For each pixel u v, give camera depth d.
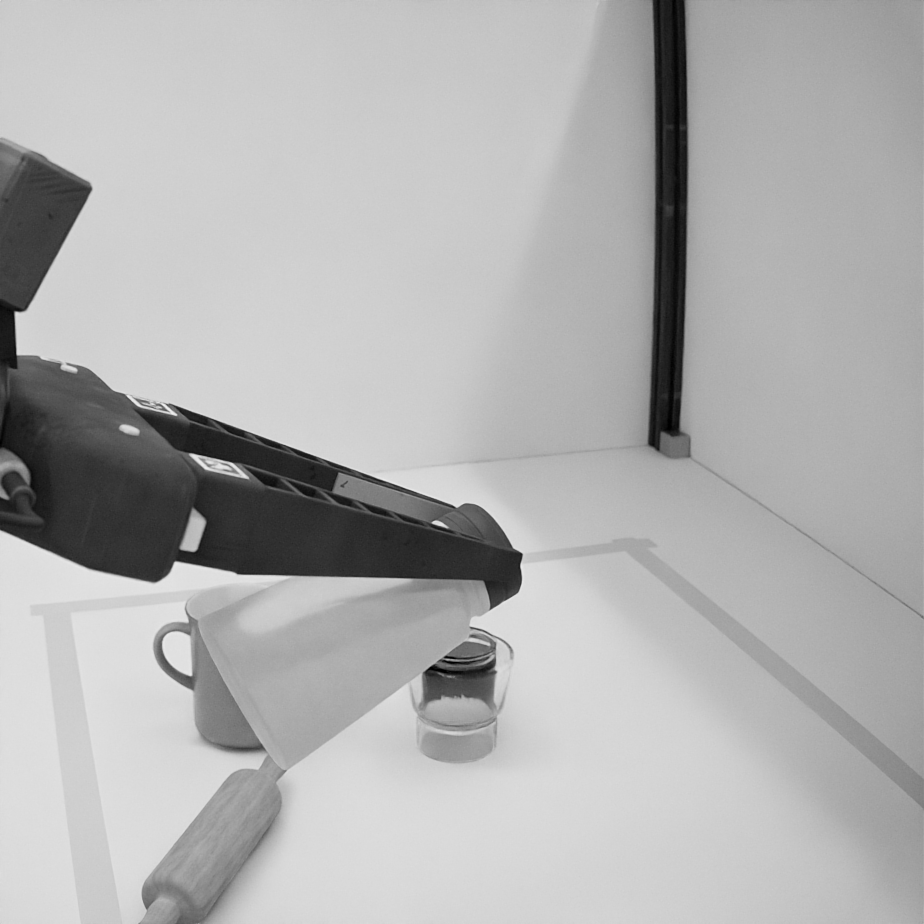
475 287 1.560
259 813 0.870
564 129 1.525
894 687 1.021
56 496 0.381
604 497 1.489
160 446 0.393
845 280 1.234
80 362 1.504
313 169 1.489
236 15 1.426
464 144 1.510
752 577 1.258
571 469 1.583
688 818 0.879
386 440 1.594
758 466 1.443
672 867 0.826
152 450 0.386
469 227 1.539
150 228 1.476
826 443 1.299
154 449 0.388
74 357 1.502
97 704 1.085
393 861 0.861
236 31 1.431
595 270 1.581
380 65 1.468
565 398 1.620
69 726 1.051
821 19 1.200
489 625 1.195
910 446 1.149
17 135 1.422
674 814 0.885
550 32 1.489
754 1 1.321
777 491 1.405
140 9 1.406
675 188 1.545
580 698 1.057
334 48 1.454
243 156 1.471
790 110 1.290
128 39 1.413
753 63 1.348
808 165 1.273
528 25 1.483
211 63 1.436
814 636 1.126
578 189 1.549
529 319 1.583
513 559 0.474
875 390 1.201
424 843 0.879
